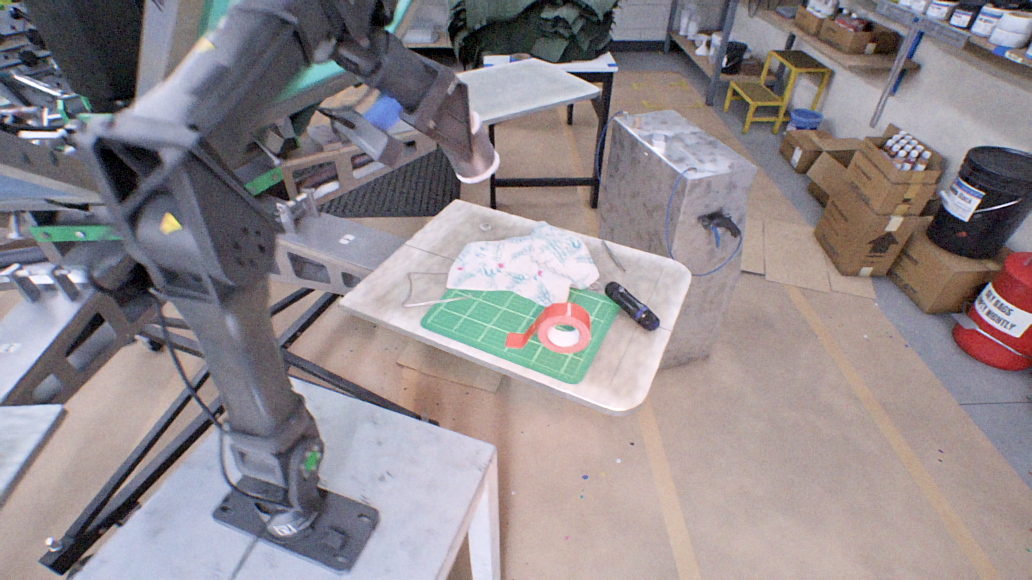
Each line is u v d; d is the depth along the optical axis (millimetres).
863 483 1665
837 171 2810
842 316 2255
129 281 1202
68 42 1059
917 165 2175
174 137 335
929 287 2247
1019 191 1972
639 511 1585
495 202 2832
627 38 5002
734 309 2280
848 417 1857
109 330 1146
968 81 2473
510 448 1744
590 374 827
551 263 1021
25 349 904
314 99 1038
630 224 1819
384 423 724
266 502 532
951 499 1628
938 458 1737
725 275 1786
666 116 1782
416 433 712
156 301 413
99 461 1687
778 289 2387
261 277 418
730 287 1840
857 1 3208
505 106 1656
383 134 558
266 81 404
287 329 1977
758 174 3218
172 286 407
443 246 1081
